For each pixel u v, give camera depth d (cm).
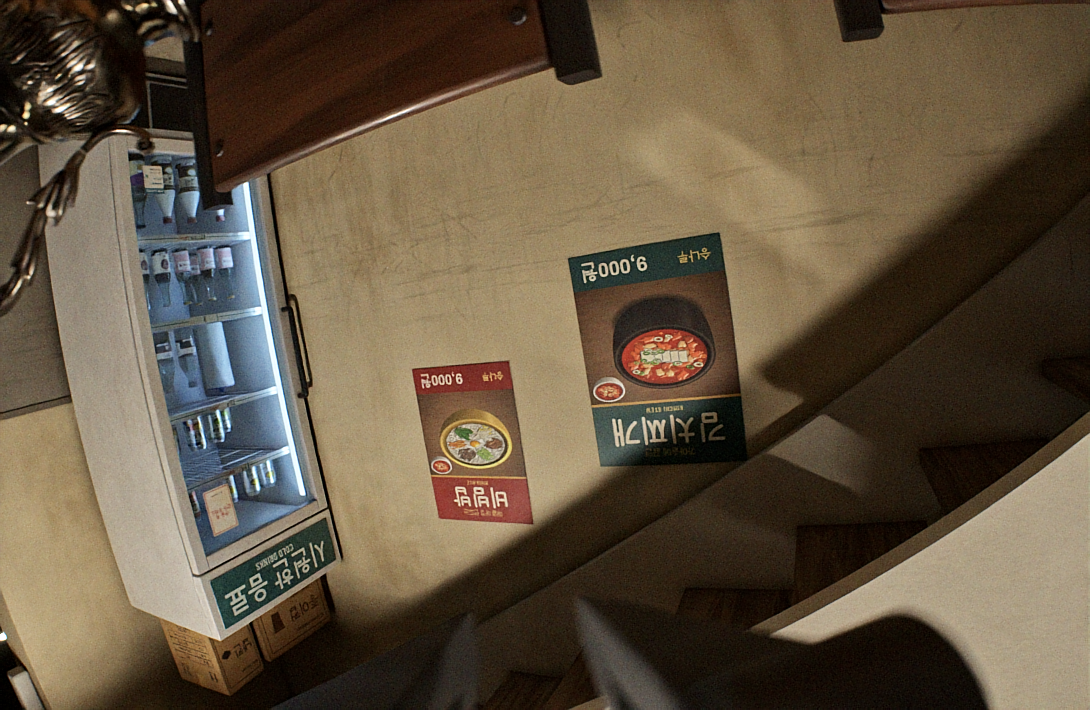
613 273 161.0
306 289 210.0
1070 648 51.3
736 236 145.7
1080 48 98.8
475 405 187.0
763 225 142.4
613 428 168.8
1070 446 50.1
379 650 229.3
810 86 130.9
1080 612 50.5
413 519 207.0
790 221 139.3
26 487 170.6
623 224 157.7
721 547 156.5
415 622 216.8
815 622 65.4
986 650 56.3
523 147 165.7
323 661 247.8
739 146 141.2
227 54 44.7
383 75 37.8
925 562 58.7
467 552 199.4
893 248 129.7
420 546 208.1
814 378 143.3
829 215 135.0
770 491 148.4
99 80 24.0
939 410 126.9
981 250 120.3
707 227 148.4
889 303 132.3
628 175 154.6
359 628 231.7
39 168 180.2
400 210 186.9
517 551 190.6
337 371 210.0
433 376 191.9
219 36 44.9
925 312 128.7
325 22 39.3
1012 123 111.2
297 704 6.4
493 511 191.3
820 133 132.2
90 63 23.1
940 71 116.5
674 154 148.5
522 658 192.5
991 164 115.5
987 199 117.5
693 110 144.3
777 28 131.2
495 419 184.8
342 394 210.9
